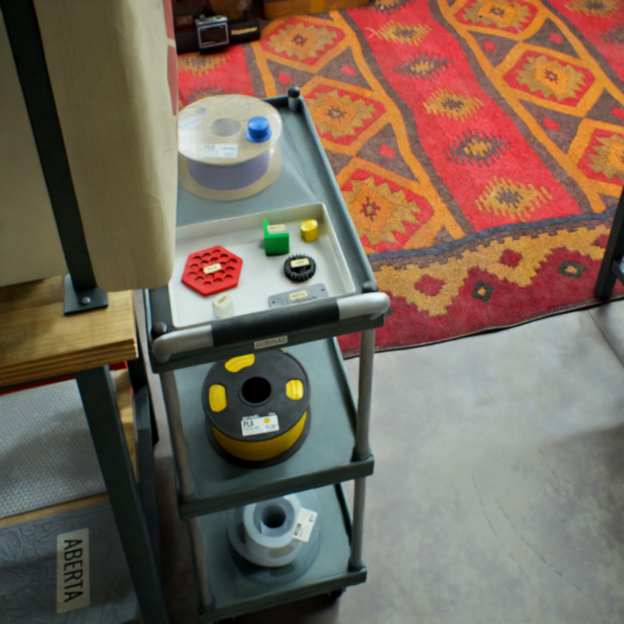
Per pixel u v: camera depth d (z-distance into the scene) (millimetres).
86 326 896
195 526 1293
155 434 1895
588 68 3149
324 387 1419
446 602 1630
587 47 3272
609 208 2520
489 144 2791
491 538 1729
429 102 2997
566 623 1594
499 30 3397
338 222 1234
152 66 657
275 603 1486
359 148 2786
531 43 3306
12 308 919
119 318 904
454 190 2603
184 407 1394
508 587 1650
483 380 2043
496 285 2281
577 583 1653
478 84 3083
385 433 1933
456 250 2391
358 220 2509
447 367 2077
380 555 1707
